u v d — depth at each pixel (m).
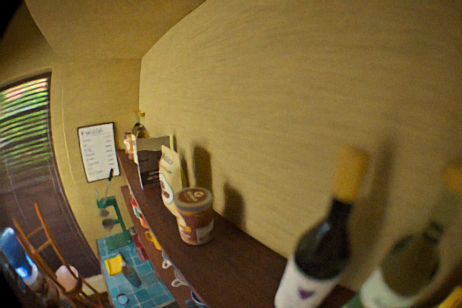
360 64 0.191
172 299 0.683
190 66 0.492
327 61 0.225
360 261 0.229
